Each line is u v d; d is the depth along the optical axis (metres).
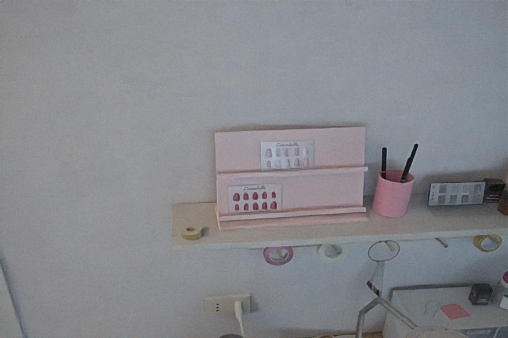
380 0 0.847
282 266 1.154
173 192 1.004
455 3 0.866
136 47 0.837
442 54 0.916
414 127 0.994
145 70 0.860
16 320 1.123
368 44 0.887
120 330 1.200
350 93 0.935
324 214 0.970
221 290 1.171
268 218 0.951
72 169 0.946
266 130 0.914
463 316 1.133
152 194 1.000
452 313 1.142
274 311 1.234
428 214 0.995
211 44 0.850
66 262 1.066
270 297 1.205
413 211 1.006
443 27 0.888
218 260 1.119
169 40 0.838
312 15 0.846
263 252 1.063
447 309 1.155
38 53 0.821
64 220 1.007
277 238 0.899
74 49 0.825
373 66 0.911
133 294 1.142
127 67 0.853
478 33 0.902
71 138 0.912
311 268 1.170
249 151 0.918
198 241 0.885
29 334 1.168
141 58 0.848
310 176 0.952
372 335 1.309
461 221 0.970
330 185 0.964
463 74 0.944
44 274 1.076
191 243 0.878
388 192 0.950
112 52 0.836
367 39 0.881
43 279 1.083
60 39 0.814
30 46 0.814
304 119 0.952
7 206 0.972
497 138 1.035
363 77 0.920
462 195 1.020
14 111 0.870
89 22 0.805
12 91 0.850
